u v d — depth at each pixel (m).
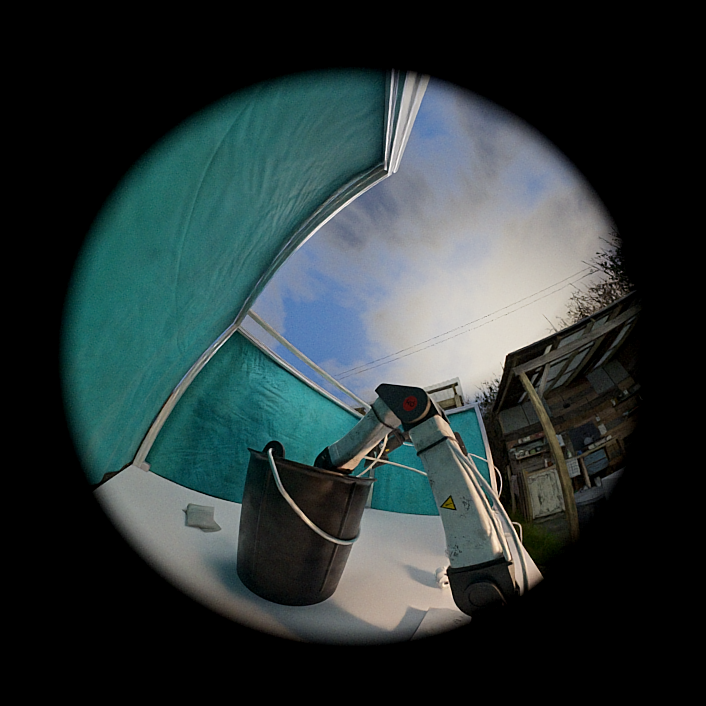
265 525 0.132
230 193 0.088
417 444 0.194
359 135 0.094
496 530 0.056
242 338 0.726
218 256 0.175
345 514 0.174
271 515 0.144
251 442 0.575
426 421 0.202
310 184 0.179
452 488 0.125
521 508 1.053
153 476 0.187
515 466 1.688
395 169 0.212
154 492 0.134
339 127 0.071
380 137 0.111
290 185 0.149
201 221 0.089
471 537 0.070
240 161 0.059
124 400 0.110
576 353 0.930
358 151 0.136
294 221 0.289
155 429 0.264
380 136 0.108
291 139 0.066
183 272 0.127
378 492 0.972
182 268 0.119
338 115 0.051
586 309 2.042
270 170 0.096
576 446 0.938
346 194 0.277
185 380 0.414
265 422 0.671
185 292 0.165
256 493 0.167
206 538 0.120
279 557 0.102
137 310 0.083
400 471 1.008
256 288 0.512
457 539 0.077
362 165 0.191
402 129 0.078
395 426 0.289
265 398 0.728
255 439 0.595
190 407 0.420
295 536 0.129
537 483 1.025
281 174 0.114
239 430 0.559
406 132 0.081
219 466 0.420
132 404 0.137
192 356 0.398
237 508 0.341
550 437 0.667
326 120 0.055
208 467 0.383
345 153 0.132
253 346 0.766
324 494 0.179
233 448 0.502
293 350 0.795
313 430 0.891
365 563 0.197
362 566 0.183
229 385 0.593
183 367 0.365
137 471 0.143
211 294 0.255
